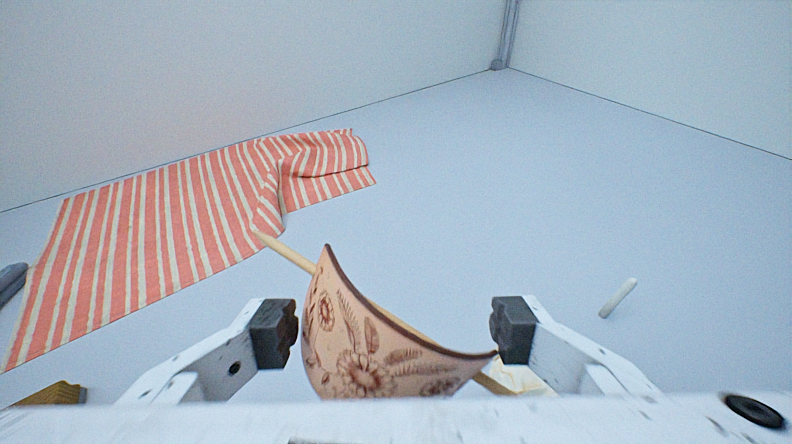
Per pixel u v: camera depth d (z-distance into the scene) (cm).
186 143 66.6
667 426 5.1
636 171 53.8
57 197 59.9
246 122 70.4
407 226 47.3
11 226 53.9
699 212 45.4
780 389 28.1
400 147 65.5
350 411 5.4
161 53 55.8
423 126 72.1
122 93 56.3
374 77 80.2
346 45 71.7
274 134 74.2
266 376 32.0
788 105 51.3
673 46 61.3
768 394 5.8
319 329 9.3
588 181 52.6
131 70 55.1
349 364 8.5
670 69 63.1
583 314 34.7
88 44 50.5
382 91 83.8
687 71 60.9
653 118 67.7
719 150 56.9
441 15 79.6
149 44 54.3
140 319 38.1
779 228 42.2
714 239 41.5
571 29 77.3
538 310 9.5
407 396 8.5
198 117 64.9
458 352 7.6
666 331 32.7
